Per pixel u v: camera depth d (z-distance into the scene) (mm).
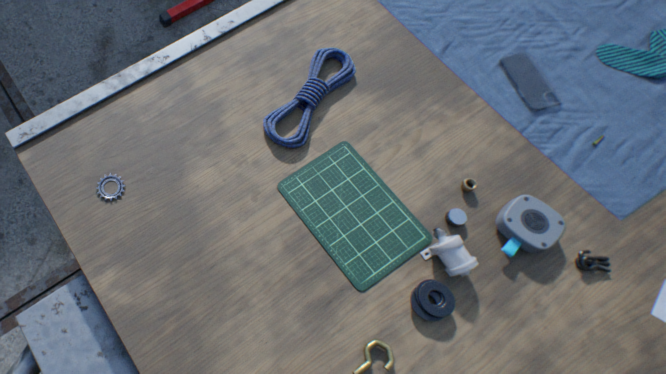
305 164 1167
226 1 2046
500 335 1012
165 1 2045
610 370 990
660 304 1041
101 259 1073
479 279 1058
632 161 1169
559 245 1089
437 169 1162
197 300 1037
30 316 1092
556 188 1143
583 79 1261
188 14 2018
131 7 2032
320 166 1162
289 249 1082
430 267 1067
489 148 1184
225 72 1275
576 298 1044
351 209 1118
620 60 1280
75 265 1592
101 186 1141
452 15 1347
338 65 1283
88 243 1088
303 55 1297
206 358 991
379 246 1083
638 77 1262
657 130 1202
